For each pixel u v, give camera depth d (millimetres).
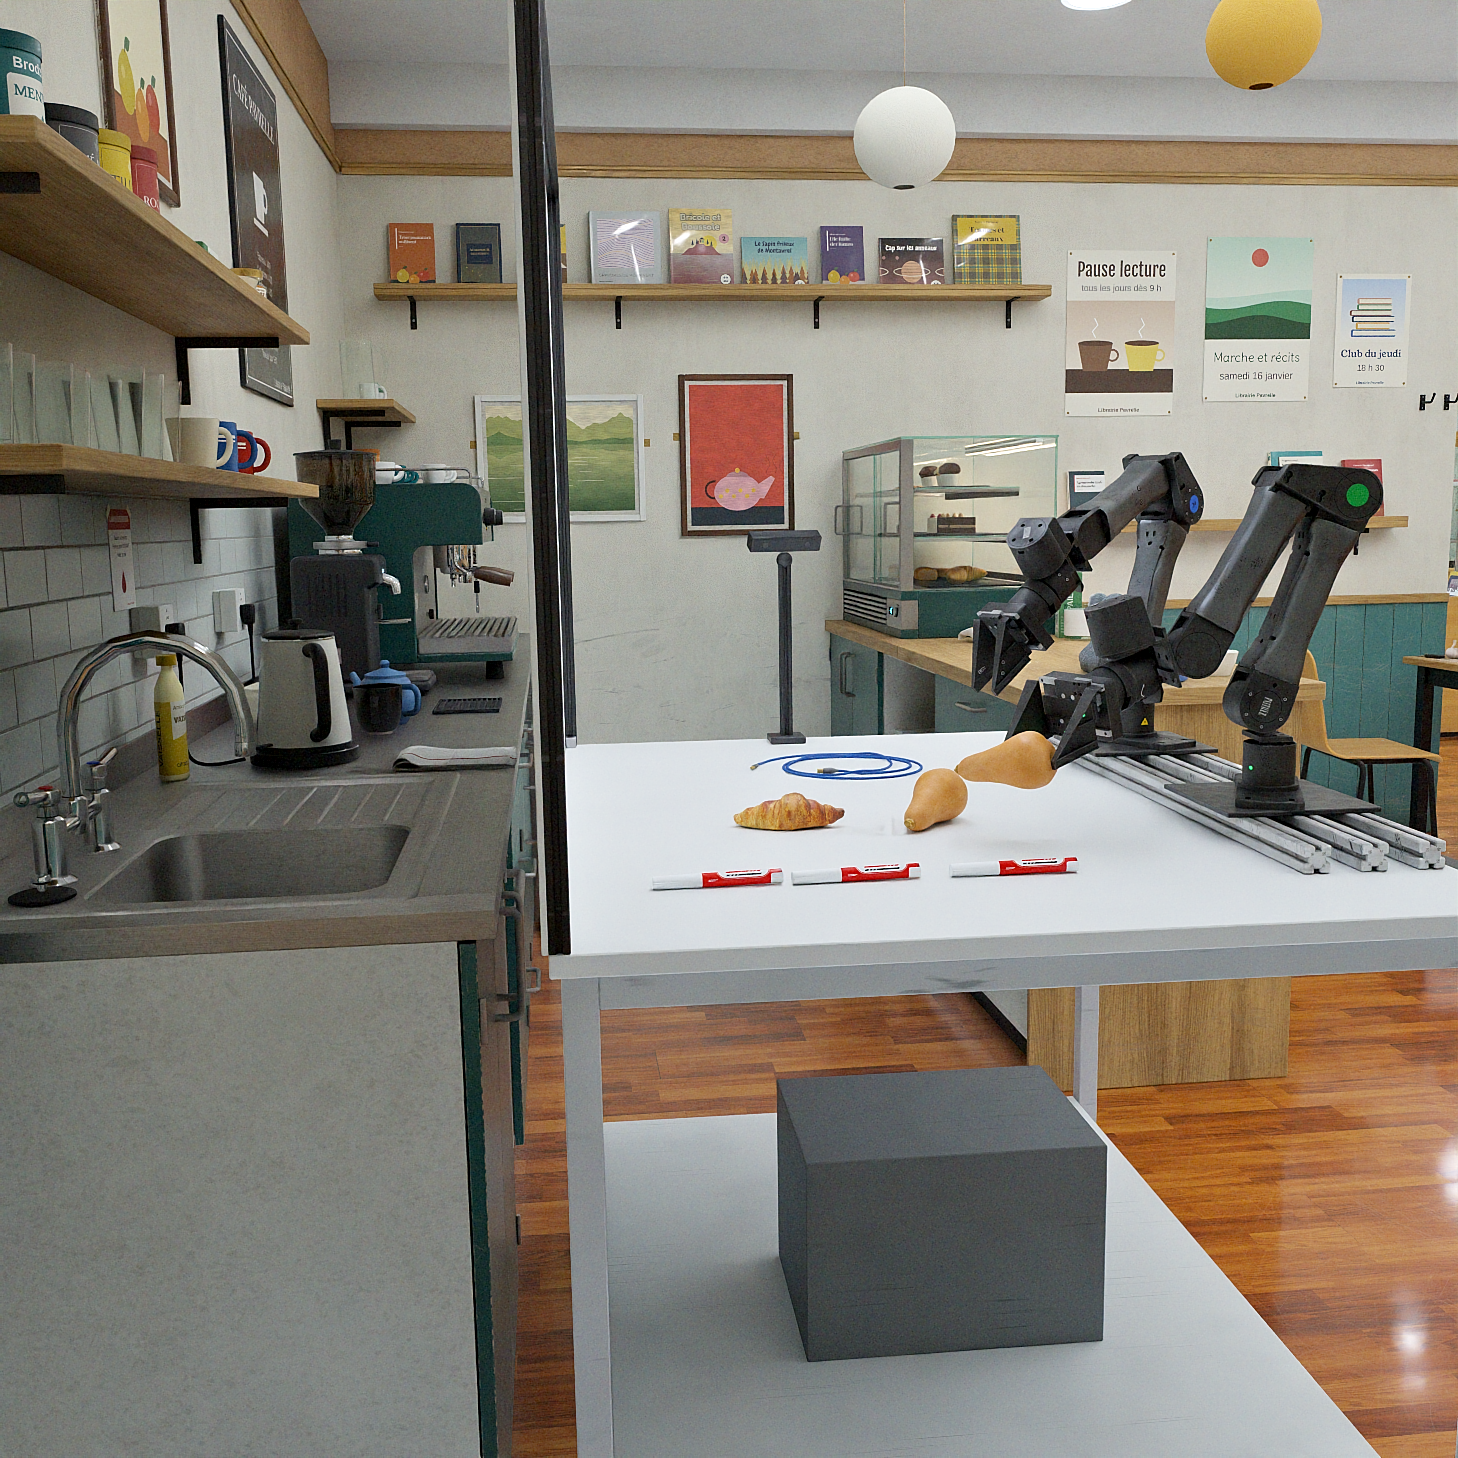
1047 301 5331
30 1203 1481
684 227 5115
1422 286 5494
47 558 1971
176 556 2649
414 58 4840
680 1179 2357
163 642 1668
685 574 5314
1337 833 1573
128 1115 1480
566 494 2413
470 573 3693
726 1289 2018
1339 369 5497
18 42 1552
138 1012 1466
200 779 2301
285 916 1481
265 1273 1521
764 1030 3690
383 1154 1518
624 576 5288
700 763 2280
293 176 4103
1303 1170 2855
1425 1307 2358
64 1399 1515
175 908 1508
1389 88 5290
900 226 5228
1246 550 1692
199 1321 1520
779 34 4663
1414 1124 3060
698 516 5280
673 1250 2128
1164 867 1560
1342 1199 2733
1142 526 2184
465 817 1967
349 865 1918
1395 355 5516
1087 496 5413
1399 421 5560
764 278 5163
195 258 1936
